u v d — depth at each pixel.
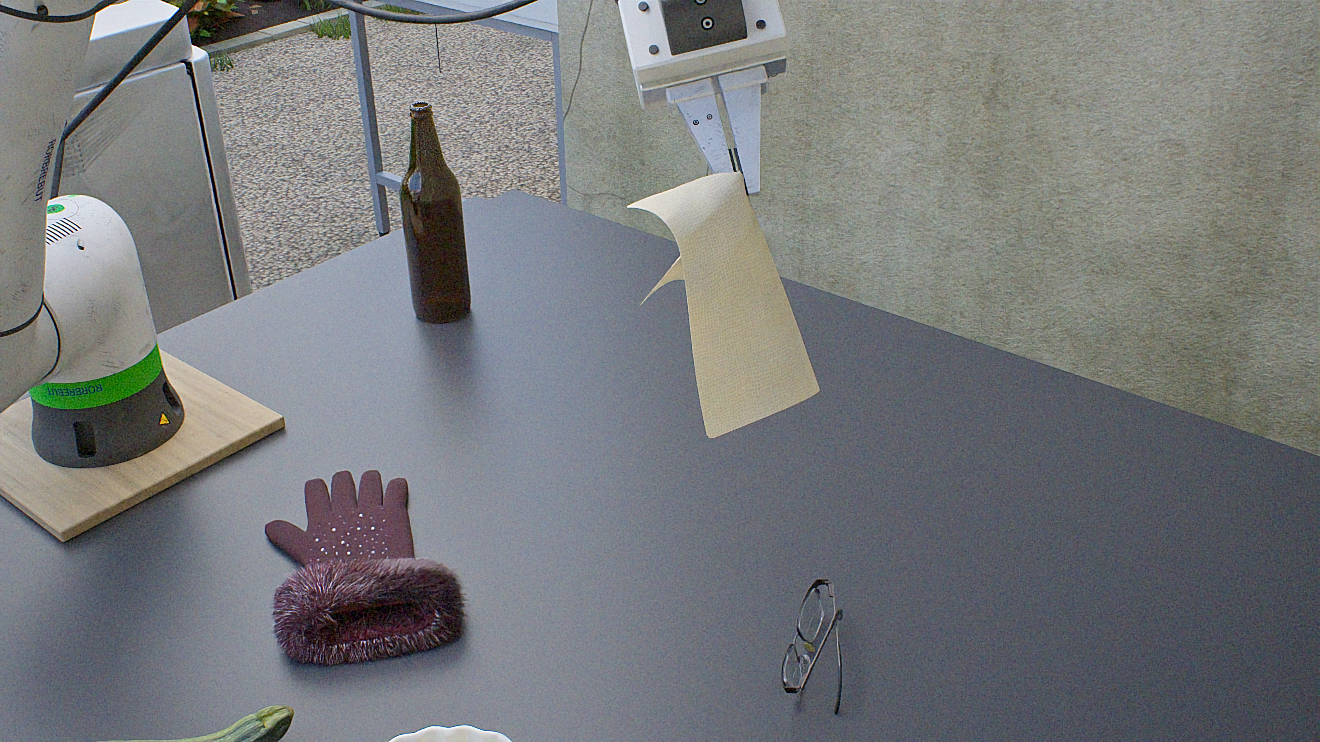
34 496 1.280
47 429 1.319
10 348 1.095
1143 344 2.289
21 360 1.125
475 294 1.675
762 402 0.805
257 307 1.653
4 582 1.188
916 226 2.503
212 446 1.354
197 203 2.759
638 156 2.910
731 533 1.238
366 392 1.470
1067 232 2.298
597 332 1.583
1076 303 2.343
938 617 1.131
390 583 1.105
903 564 1.195
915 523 1.247
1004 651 1.093
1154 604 1.140
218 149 2.762
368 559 1.146
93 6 0.943
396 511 1.254
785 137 2.621
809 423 1.402
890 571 1.186
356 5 0.992
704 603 1.152
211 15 5.804
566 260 1.757
